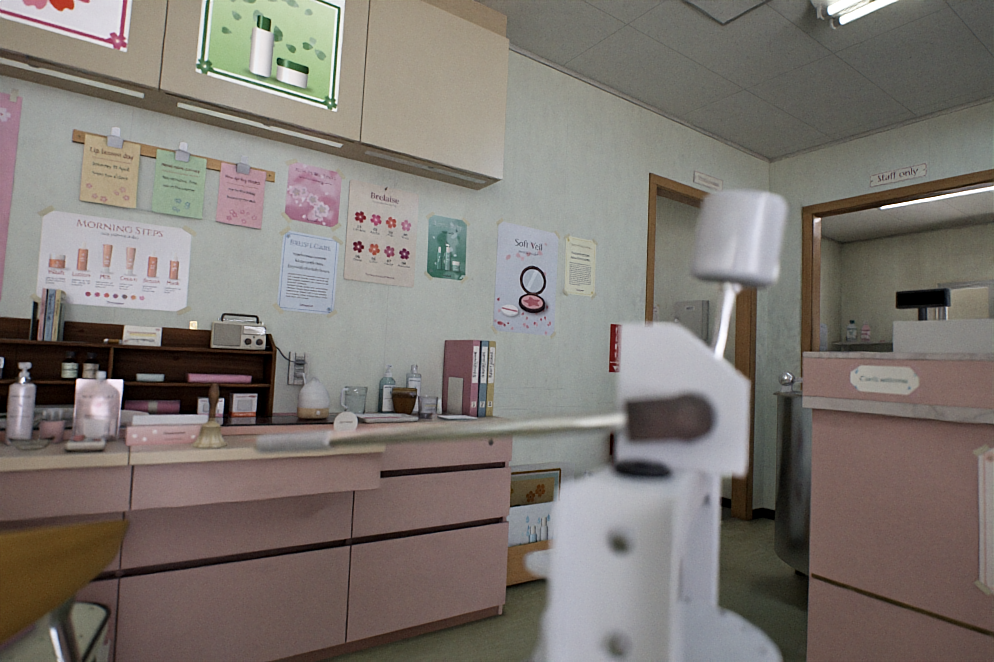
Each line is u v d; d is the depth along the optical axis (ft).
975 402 4.122
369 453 5.240
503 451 6.966
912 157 10.317
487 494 6.818
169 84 5.420
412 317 7.581
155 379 5.546
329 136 6.423
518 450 8.536
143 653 4.772
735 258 2.063
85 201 5.555
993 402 4.032
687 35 8.149
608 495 1.511
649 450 1.889
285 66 6.071
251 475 4.652
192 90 5.534
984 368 4.091
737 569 8.909
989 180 9.306
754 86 9.509
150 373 5.790
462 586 6.590
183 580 4.962
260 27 5.929
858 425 4.902
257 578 5.315
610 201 9.783
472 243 8.150
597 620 1.499
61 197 5.444
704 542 2.436
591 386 9.426
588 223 9.471
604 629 1.489
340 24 6.431
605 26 8.035
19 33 4.766
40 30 4.850
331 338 6.948
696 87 9.651
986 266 16.627
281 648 5.420
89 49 5.054
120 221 5.717
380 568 6.019
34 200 5.323
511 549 7.726
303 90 6.177
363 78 6.559
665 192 10.804
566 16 7.846
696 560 2.457
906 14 7.375
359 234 7.159
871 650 4.675
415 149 6.927
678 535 1.331
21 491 3.801
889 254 18.878
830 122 10.702
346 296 7.068
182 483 4.363
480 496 6.760
